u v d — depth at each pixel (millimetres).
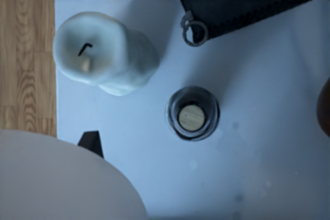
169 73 329
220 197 331
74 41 226
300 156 322
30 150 67
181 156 332
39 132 1120
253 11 295
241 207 329
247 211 329
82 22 223
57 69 339
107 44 225
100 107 337
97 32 225
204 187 332
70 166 67
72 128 340
